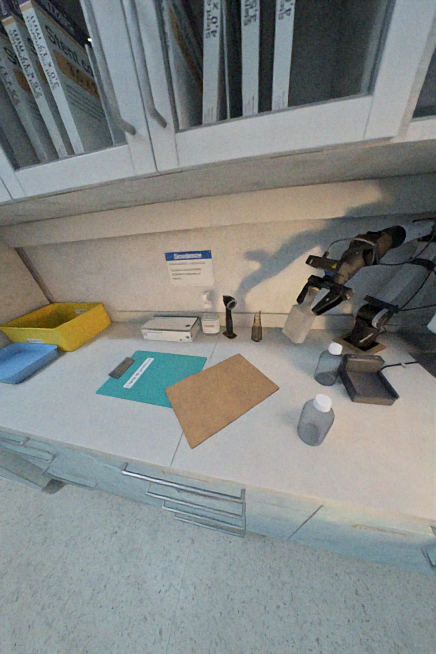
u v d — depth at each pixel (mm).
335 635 608
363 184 463
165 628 645
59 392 566
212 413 462
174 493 615
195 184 381
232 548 808
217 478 346
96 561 799
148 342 782
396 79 187
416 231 430
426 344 628
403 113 199
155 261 758
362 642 593
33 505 988
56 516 943
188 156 260
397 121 203
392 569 717
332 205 502
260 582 721
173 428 439
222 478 344
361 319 596
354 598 668
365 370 499
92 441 423
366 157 279
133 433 434
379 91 193
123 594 717
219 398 501
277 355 644
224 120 234
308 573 730
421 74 193
